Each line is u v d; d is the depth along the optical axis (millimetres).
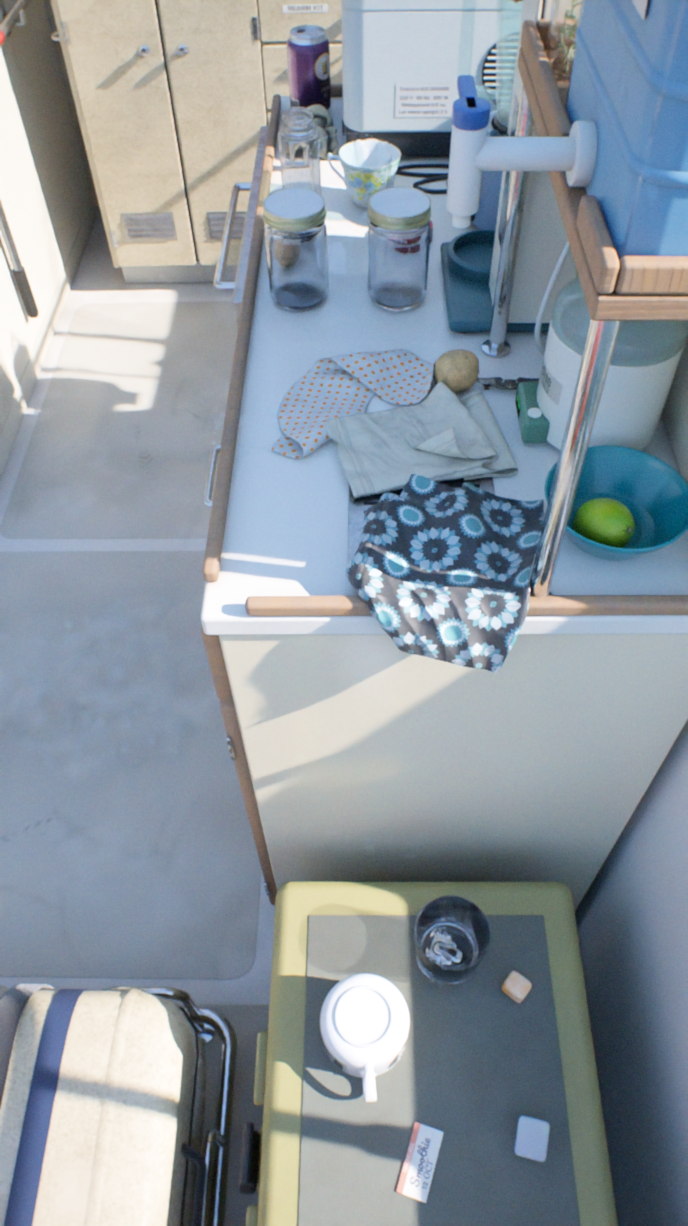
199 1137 1165
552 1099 958
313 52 1290
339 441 897
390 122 1235
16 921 1508
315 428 901
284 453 897
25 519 2095
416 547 796
